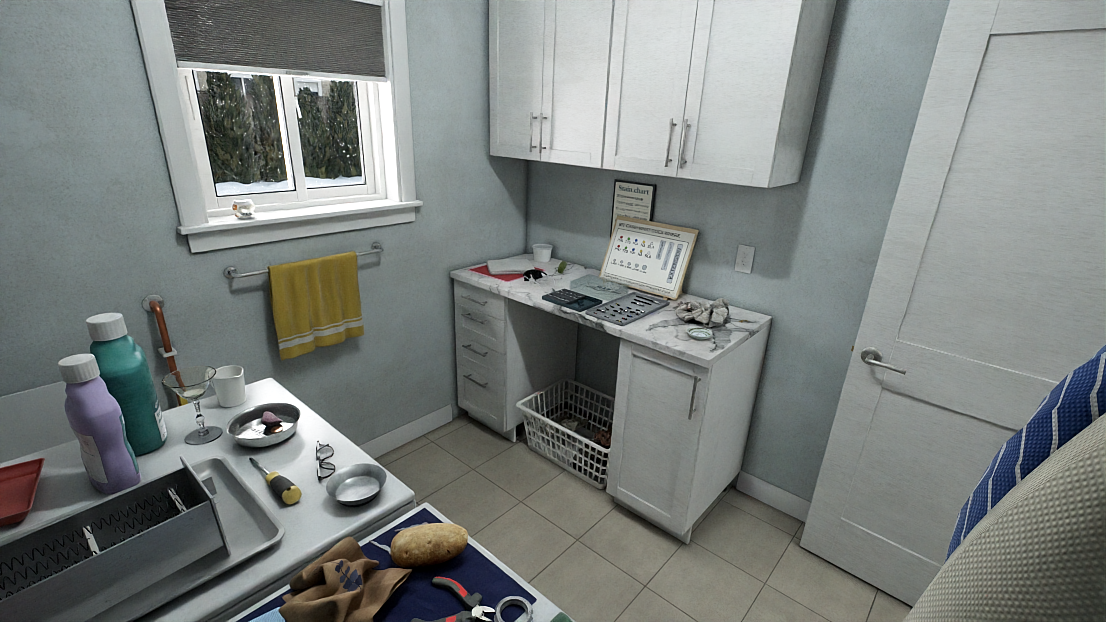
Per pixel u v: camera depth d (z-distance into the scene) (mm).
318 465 1091
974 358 1644
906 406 1810
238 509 983
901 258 1705
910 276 1700
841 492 2030
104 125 1567
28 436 1556
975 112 1502
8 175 1447
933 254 1652
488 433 2908
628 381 2095
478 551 911
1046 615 86
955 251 1612
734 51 1759
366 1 2046
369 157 2372
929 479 1816
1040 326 1518
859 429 1926
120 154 1612
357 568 789
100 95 1542
